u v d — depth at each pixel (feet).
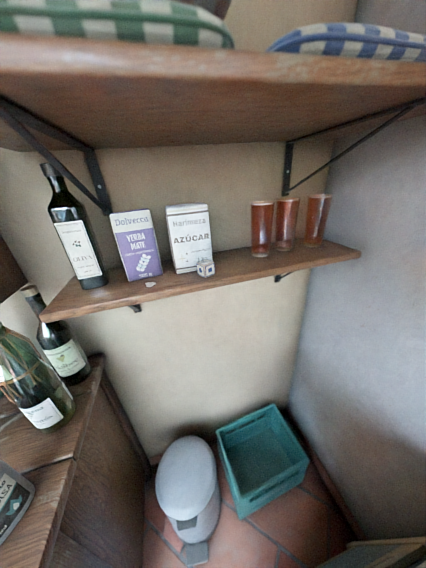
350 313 2.144
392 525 2.126
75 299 1.400
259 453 3.587
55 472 1.301
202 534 2.621
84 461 1.669
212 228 1.996
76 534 1.415
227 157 1.756
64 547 1.236
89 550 1.520
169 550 2.727
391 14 1.365
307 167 2.001
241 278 1.564
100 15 0.522
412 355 1.632
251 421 3.881
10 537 1.067
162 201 1.761
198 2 0.629
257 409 3.773
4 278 1.484
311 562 2.562
